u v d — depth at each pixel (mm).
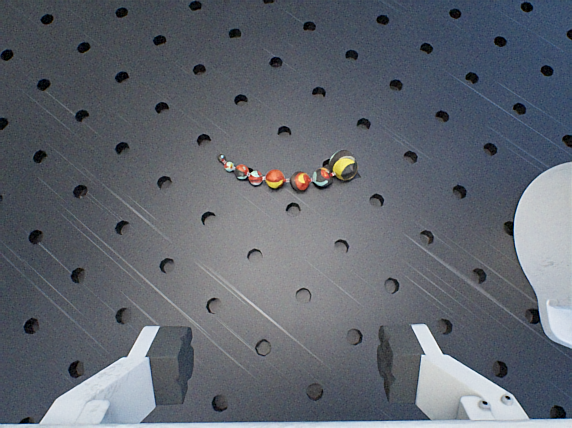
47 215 341
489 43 386
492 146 363
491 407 96
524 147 359
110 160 354
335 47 385
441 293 326
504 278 329
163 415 302
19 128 362
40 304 323
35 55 381
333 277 329
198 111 367
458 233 339
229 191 347
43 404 304
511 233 349
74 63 379
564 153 358
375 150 358
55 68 378
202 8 395
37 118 364
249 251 336
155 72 377
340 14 394
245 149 357
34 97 370
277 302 324
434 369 112
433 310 322
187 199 345
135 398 113
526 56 383
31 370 310
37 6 395
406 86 374
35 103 368
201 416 302
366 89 373
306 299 336
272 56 382
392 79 376
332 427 82
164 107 379
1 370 310
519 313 322
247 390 307
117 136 360
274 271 330
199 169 352
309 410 303
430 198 346
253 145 358
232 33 395
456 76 377
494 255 334
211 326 319
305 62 380
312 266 331
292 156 356
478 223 341
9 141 359
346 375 310
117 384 106
